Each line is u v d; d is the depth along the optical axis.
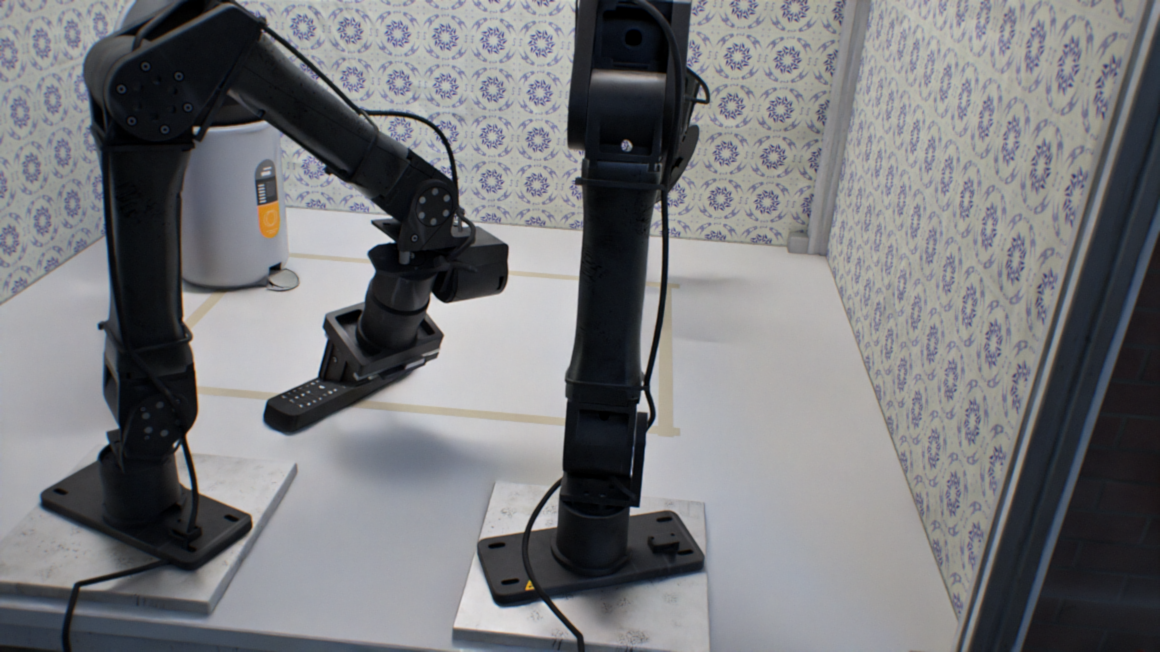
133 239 0.761
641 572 0.834
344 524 0.908
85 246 1.461
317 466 0.989
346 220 1.619
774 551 0.903
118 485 0.838
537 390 1.147
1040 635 1.954
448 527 0.911
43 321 1.244
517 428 1.070
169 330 0.804
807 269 1.522
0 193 1.262
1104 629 1.933
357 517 0.918
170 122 0.726
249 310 1.300
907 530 0.941
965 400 0.860
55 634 0.820
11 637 0.826
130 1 1.225
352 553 0.872
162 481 0.853
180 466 0.956
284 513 0.919
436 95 1.554
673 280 1.459
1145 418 1.728
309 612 0.804
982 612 0.705
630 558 0.848
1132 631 1.929
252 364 1.170
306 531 0.897
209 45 0.721
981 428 0.816
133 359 0.784
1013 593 0.697
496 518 0.905
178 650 0.814
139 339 0.793
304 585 0.833
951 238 0.939
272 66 0.767
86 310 1.278
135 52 0.703
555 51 1.506
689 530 0.903
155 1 1.284
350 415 1.078
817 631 0.813
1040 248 0.727
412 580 0.844
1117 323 0.602
